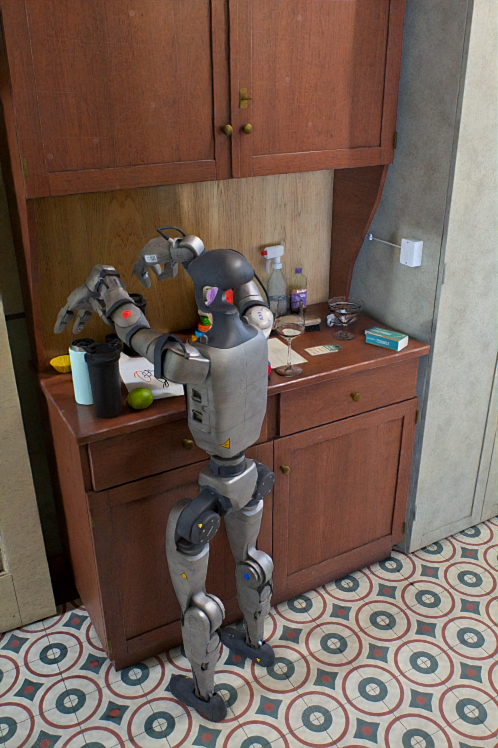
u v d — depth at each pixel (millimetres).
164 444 1776
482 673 2026
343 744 1819
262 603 1962
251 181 2178
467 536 2612
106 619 1905
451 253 2029
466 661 2067
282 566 2187
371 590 2351
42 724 1881
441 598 2312
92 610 2053
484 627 2191
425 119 1969
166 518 1883
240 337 1500
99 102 1591
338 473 2161
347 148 1977
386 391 2116
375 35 1882
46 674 2037
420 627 2195
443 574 2420
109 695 1968
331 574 2375
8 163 1700
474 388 2340
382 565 2467
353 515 2276
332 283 2468
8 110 1560
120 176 1675
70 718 1898
